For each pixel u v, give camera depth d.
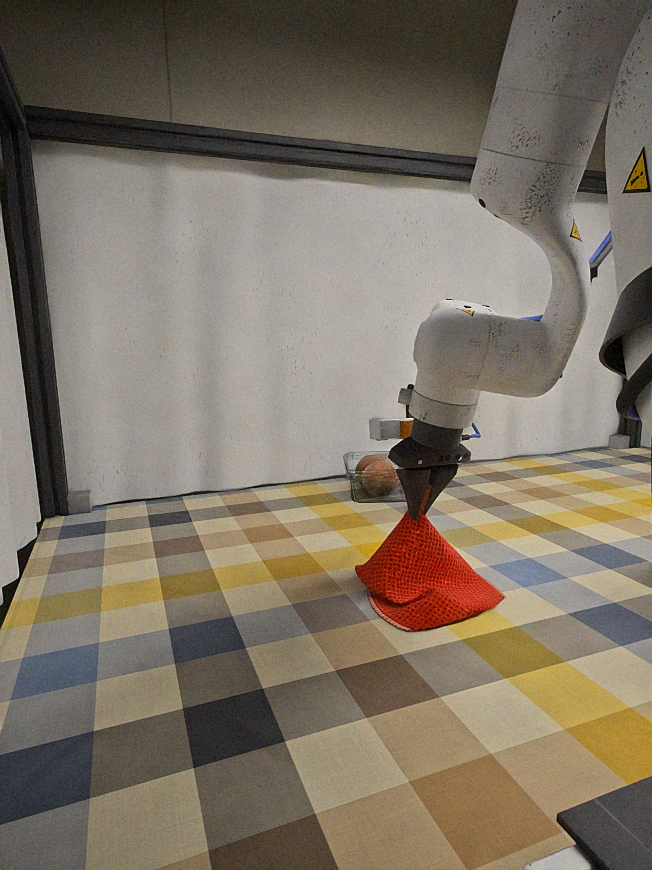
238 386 1.158
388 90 1.326
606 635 0.593
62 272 1.010
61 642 0.599
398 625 0.614
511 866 0.340
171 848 0.355
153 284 1.080
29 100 1.068
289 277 1.173
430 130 1.382
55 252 1.003
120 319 1.069
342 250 1.205
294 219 1.157
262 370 1.192
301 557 0.816
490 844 0.354
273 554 0.830
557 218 0.432
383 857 0.346
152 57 1.133
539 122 0.396
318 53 1.252
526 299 1.394
